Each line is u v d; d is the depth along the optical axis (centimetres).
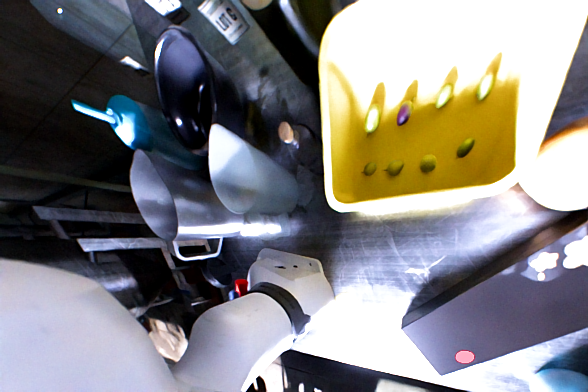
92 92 50.9
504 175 17.5
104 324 10.5
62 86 48.6
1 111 56.0
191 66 25.7
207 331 19.9
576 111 17.4
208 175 37.2
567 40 12.7
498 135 19.6
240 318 20.8
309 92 24.9
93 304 10.3
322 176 28.8
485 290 22.4
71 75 45.6
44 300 8.5
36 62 42.1
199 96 28.8
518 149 16.3
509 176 16.5
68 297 9.3
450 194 18.7
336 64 19.1
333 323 41.0
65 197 133.0
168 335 299.3
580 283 18.8
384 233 28.8
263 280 31.0
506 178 16.6
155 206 32.0
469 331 25.3
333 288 37.0
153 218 31.9
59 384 8.7
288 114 27.0
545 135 18.7
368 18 16.0
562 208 17.9
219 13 18.9
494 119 19.3
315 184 29.7
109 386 10.3
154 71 24.6
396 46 18.2
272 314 24.3
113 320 11.1
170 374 15.6
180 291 72.4
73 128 65.4
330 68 18.7
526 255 19.8
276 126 28.3
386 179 25.3
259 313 22.9
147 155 24.5
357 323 38.3
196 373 19.7
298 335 29.1
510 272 20.7
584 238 17.4
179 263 133.8
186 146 27.9
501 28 16.7
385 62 19.7
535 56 15.3
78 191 121.0
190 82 27.3
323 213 31.2
